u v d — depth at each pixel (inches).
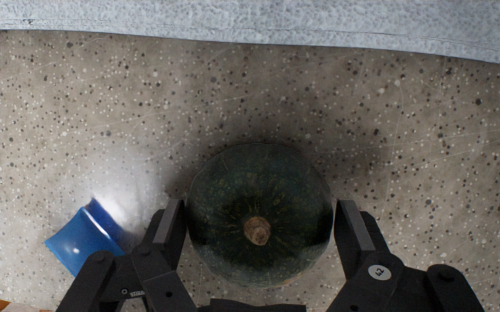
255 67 7.05
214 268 6.31
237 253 5.92
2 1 7.12
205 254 6.27
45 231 9.13
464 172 6.37
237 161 6.03
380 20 5.54
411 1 5.34
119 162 8.22
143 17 6.55
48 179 8.79
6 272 9.76
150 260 5.28
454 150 6.35
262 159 5.91
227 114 7.38
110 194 8.44
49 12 7.00
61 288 9.37
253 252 5.85
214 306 4.39
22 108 8.58
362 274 4.27
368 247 4.72
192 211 6.39
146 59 7.58
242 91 7.21
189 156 7.77
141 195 8.24
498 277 6.51
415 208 6.76
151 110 7.78
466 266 6.67
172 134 7.77
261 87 7.10
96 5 6.73
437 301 3.71
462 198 6.47
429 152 6.49
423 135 6.46
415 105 6.40
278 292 7.86
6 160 9.00
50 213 8.98
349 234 5.15
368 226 5.35
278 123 7.15
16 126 8.73
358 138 6.80
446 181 6.50
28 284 9.64
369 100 6.61
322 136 6.98
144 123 7.88
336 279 7.46
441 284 3.84
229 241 5.95
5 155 8.98
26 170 8.90
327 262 7.45
